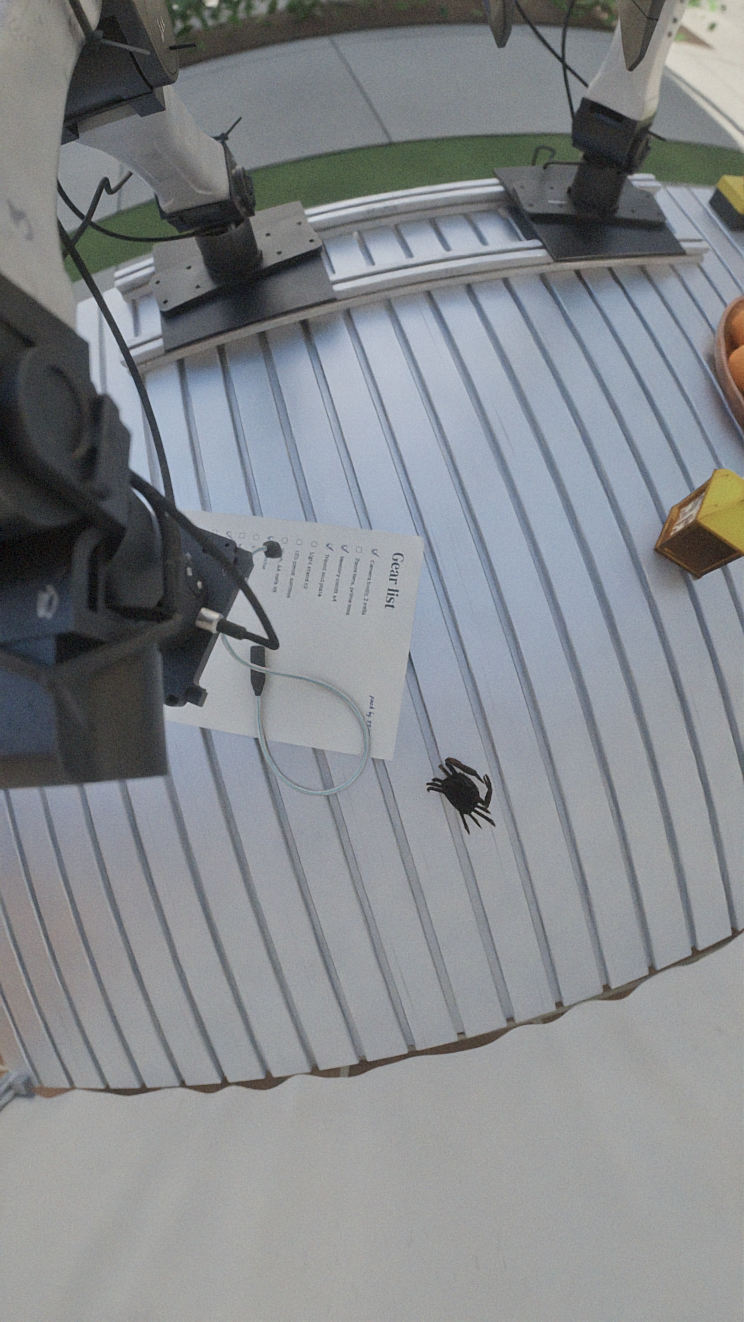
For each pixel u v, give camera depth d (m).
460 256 0.474
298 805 0.429
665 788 0.421
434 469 0.468
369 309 0.497
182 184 0.283
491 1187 0.228
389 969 0.408
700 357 0.484
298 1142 0.302
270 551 0.407
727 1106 0.224
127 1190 0.249
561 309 0.502
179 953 0.412
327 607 0.451
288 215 0.482
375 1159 0.275
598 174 0.412
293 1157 0.285
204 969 0.410
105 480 0.117
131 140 0.201
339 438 0.488
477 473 0.466
